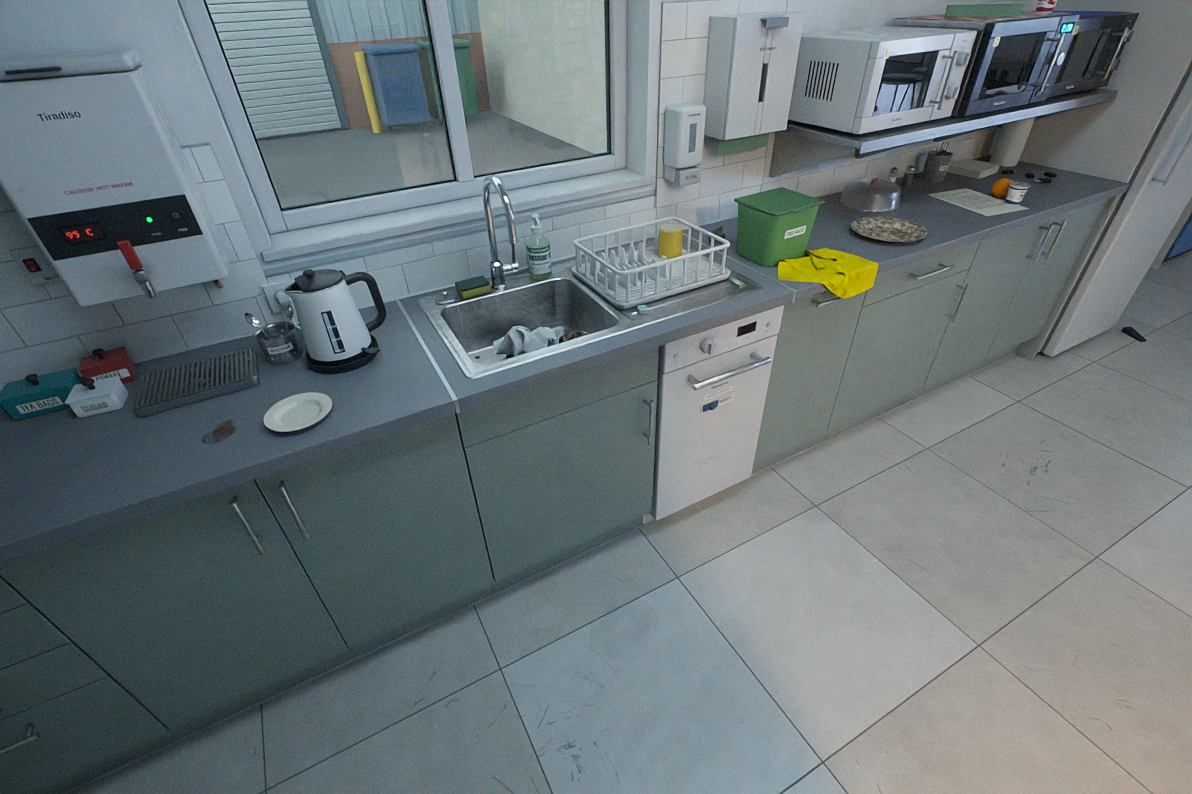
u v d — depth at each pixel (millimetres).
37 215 1119
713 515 2170
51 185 1106
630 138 1957
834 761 1480
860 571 1945
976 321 2443
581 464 1687
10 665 1162
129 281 1247
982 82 1906
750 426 1994
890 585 1896
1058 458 2354
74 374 1344
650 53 1729
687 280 1727
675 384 1683
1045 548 1994
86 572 1135
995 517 2114
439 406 1288
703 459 1960
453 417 1372
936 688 1620
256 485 1216
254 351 1462
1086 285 2657
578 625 1818
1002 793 1410
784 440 2185
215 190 1375
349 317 1376
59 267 1177
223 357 1439
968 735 1519
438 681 1688
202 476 1121
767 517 2153
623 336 1504
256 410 1293
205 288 1475
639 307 1614
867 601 1851
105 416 1295
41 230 1132
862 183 2474
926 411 2633
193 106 1283
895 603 1842
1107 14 2140
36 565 1081
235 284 1502
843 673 1664
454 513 1540
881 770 1460
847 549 2020
